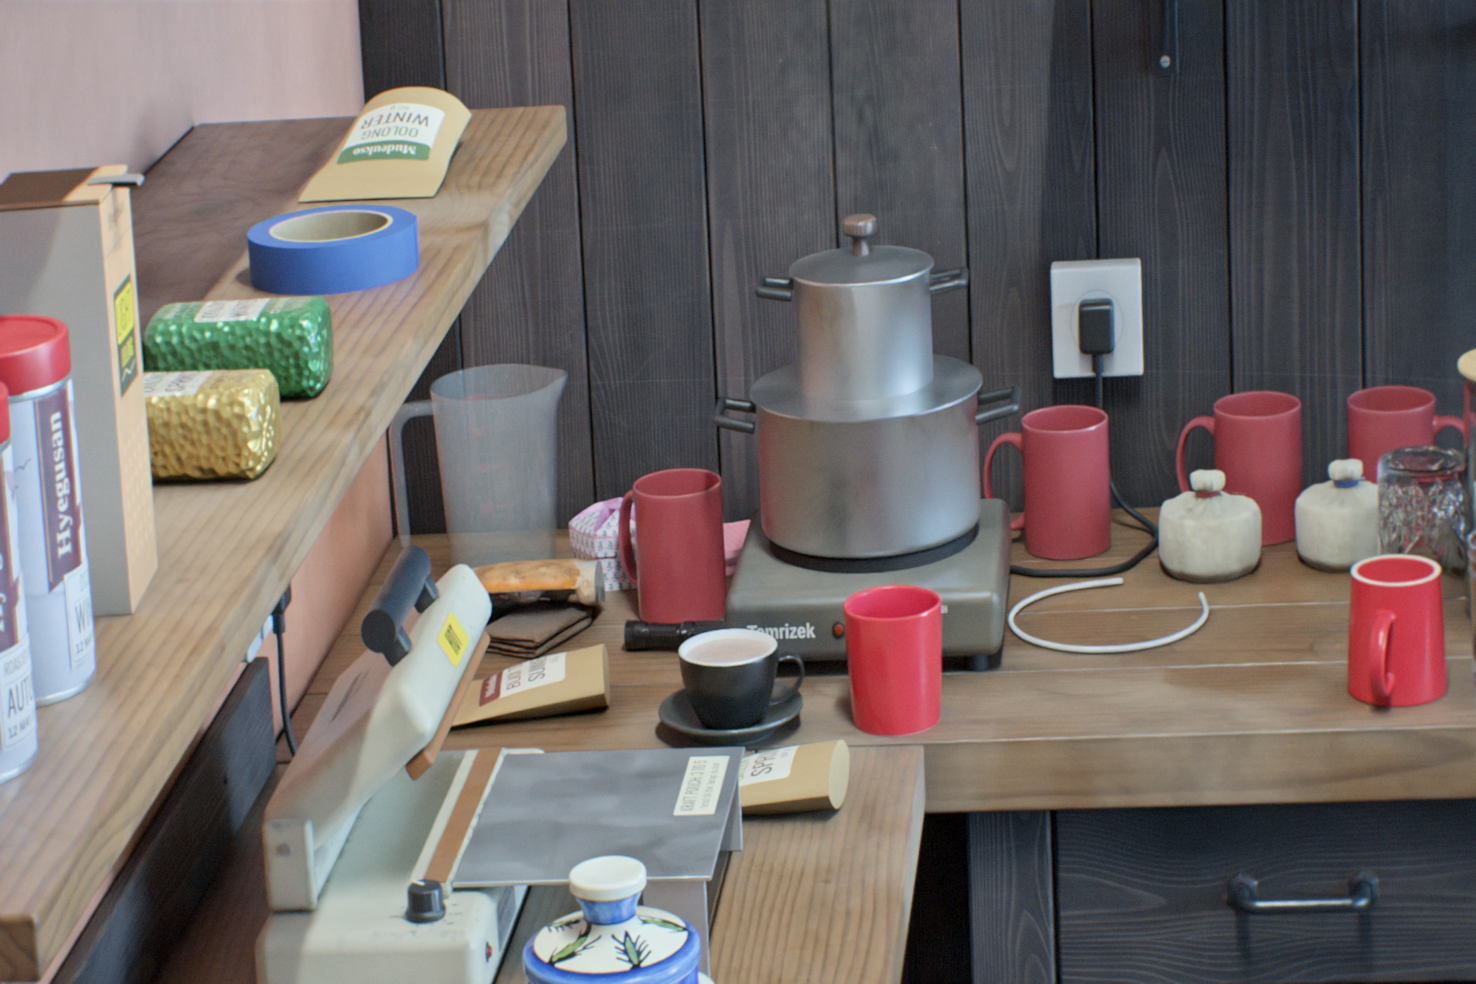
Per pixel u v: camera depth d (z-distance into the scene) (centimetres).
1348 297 362.4
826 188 365.9
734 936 281.3
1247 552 346.3
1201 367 365.4
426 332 242.4
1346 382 364.0
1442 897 316.7
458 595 289.4
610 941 238.3
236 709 307.5
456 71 367.4
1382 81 358.0
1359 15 357.3
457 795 292.0
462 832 282.2
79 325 189.2
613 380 371.9
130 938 274.6
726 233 367.8
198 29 306.4
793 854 294.8
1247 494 354.0
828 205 366.2
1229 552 345.2
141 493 195.4
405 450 375.5
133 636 189.0
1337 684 320.3
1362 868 316.9
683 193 367.4
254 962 283.1
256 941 270.9
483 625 292.1
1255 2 357.8
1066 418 360.2
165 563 199.4
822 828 299.2
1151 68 360.2
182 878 289.3
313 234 258.2
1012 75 361.7
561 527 375.5
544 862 276.5
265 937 270.3
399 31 367.1
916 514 331.2
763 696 317.4
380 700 271.4
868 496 330.2
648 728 322.2
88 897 164.7
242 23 321.1
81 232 188.3
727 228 367.7
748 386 370.6
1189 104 360.5
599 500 374.5
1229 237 364.2
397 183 276.4
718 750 294.7
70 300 189.0
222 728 303.4
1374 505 345.5
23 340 179.6
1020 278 365.5
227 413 210.7
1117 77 360.7
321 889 276.9
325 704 291.3
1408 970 318.3
